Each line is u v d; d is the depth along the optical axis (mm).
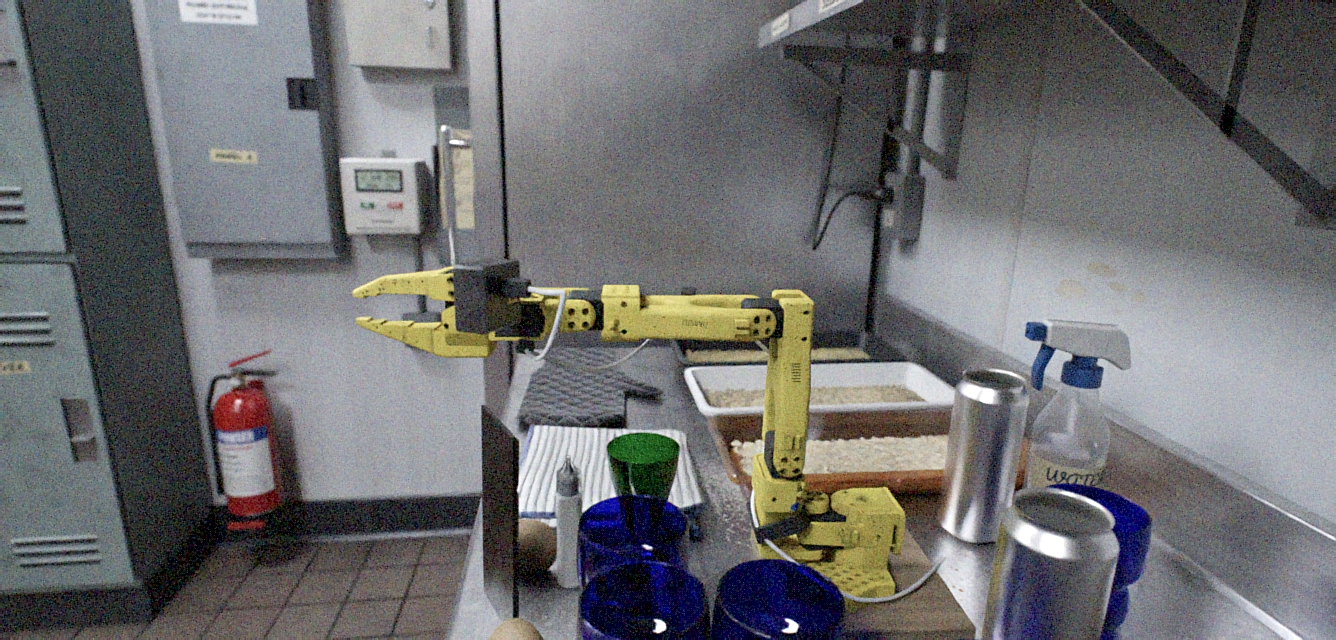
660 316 519
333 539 2242
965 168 1131
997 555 453
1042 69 938
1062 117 904
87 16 1639
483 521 589
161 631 1828
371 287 517
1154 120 760
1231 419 675
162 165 1909
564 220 1291
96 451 1704
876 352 1259
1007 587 441
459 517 2297
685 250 1340
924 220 1267
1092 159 852
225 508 2177
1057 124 914
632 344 1373
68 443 1677
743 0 1236
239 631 1836
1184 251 725
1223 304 682
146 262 1852
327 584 2034
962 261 1144
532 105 1231
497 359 1350
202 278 2000
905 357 1166
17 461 1671
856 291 1413
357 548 2211
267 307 2047
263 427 1989
